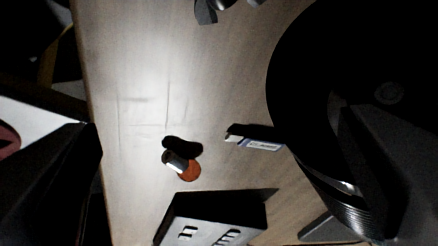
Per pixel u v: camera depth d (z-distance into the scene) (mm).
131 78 253
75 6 196
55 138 70
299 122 194
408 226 52
